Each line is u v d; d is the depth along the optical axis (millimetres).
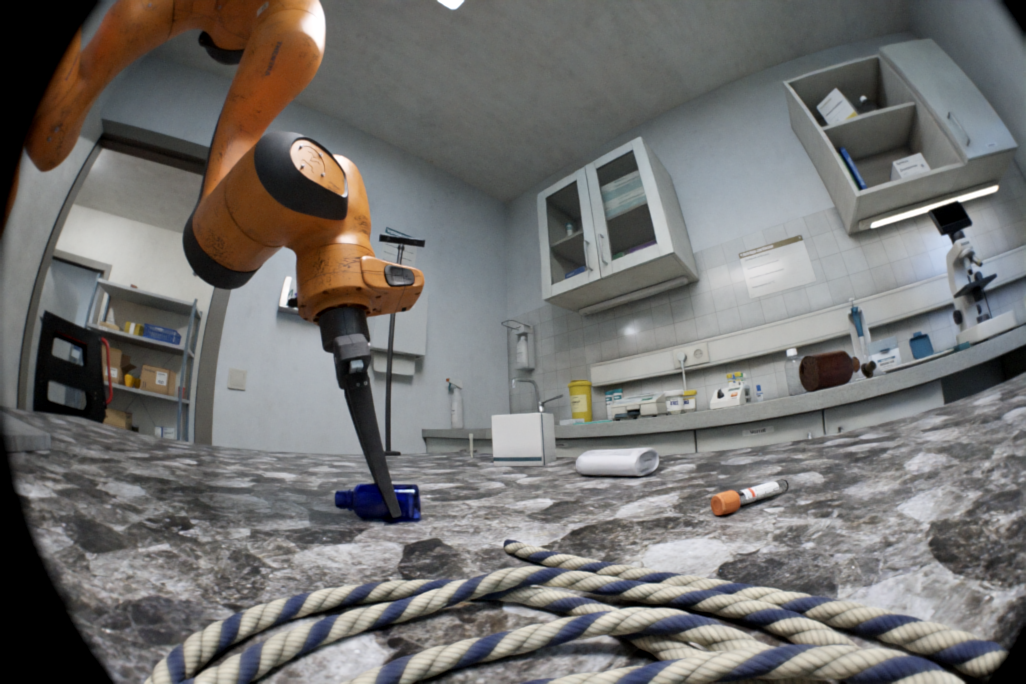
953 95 321
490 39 1144
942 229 459
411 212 1743
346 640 69
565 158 2000
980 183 393
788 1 750
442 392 1667
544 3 979
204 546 92
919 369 380
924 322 678
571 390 1456
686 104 1515
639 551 166
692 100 1491
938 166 533
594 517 251
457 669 66
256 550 117
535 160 2003
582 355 1712
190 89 654
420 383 1578
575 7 1002
